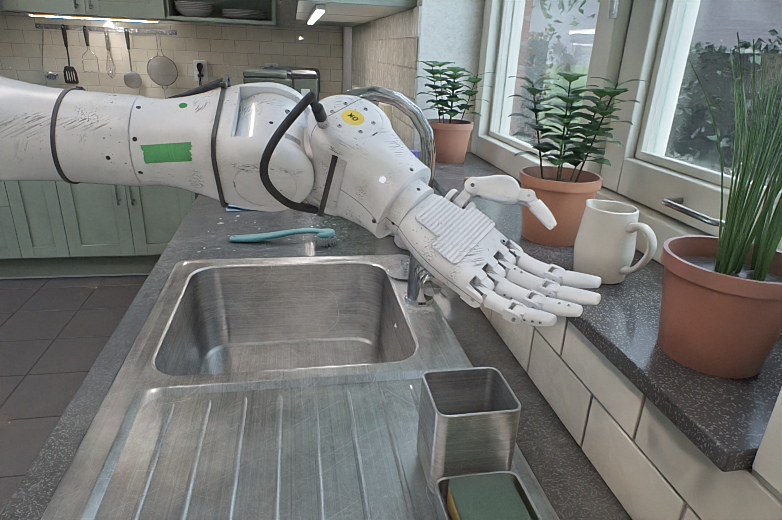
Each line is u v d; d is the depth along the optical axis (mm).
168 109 448
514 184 479
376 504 539
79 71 3200
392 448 614
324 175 479
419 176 472
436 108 1443
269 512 524
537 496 547
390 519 522
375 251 1203
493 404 600
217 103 456
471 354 808
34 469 557
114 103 438
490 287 445
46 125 423
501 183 481
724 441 391
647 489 502
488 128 1433
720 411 425
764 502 374
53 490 532
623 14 815
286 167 443
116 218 2990
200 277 1061
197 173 448
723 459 385
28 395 2087
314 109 424
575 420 630
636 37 800
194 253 1144
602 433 574
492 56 1363
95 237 3016
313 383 724
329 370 747
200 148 434
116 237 3037
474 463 537
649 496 499
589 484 571
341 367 756
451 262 438
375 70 2064
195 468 571
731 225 450
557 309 419
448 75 1284
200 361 1053
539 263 466
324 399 696
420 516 527
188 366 953
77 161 436
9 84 432
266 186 447
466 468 538
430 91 1354
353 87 2608
